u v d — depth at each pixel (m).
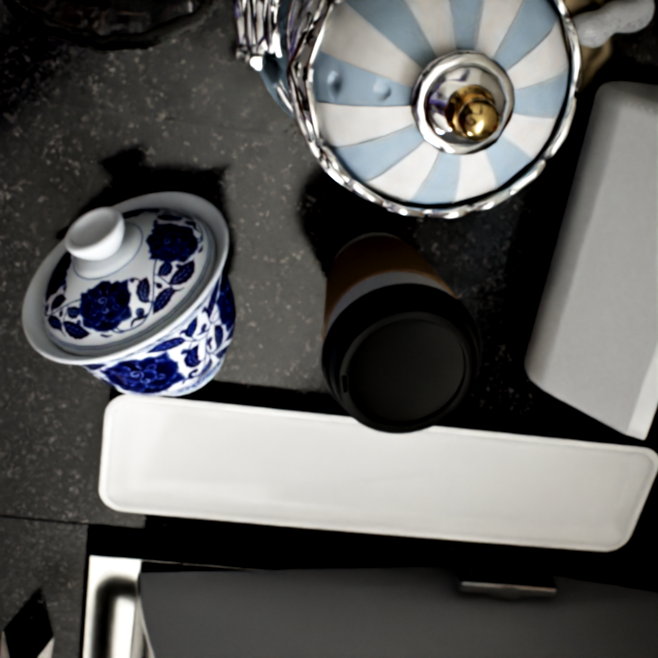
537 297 0.482
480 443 0.513
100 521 0.522
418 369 0.373
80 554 0.531
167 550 0.543
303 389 0.495
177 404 0.477
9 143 0.421
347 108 0.278
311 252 0.459
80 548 0.529
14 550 0.526
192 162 0.433
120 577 0.536
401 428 0.382
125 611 0.548
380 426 0.380
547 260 0.473
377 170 0.289
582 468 0.528
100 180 0.433
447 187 0.290
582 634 0.529
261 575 0.527
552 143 0.296
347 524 0.524
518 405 0.512
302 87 0.291
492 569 0.551
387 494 0.524
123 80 0.413
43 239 0.444
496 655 0.502
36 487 0.508
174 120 0.424
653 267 0.398
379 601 0.525
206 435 0.495
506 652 0.506
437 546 0.552
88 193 0.435
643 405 0.418
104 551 0.532
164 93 0.418
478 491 0.529
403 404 0.380
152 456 0.498
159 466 0.501
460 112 0.245
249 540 0.580
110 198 0.438
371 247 0.422
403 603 0.527
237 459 0.504
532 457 0.521
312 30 0.281
